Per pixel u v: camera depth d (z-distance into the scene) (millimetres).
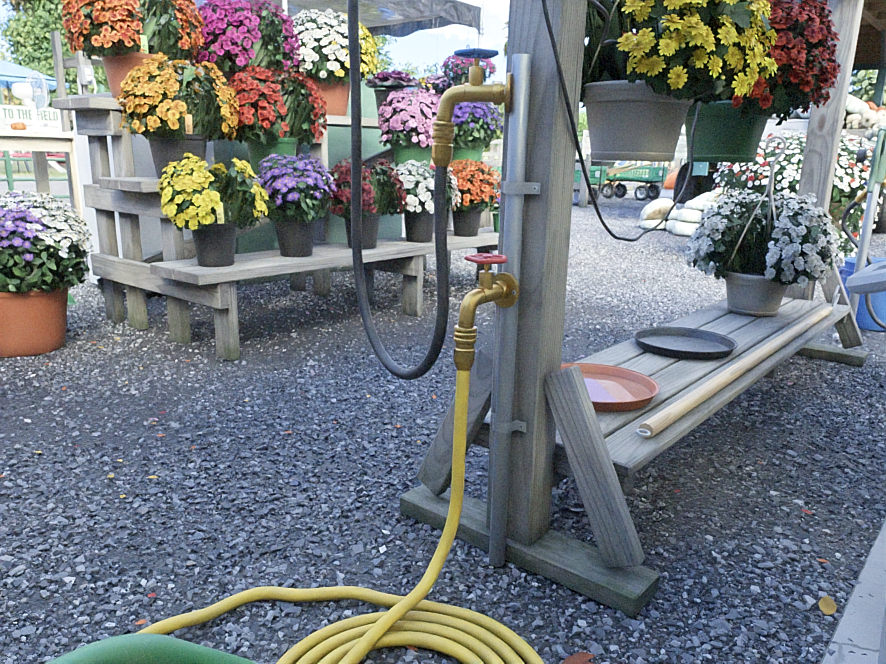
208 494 1396
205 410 1856
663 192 13320
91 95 3022
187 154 2116
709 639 1017
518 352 1105
